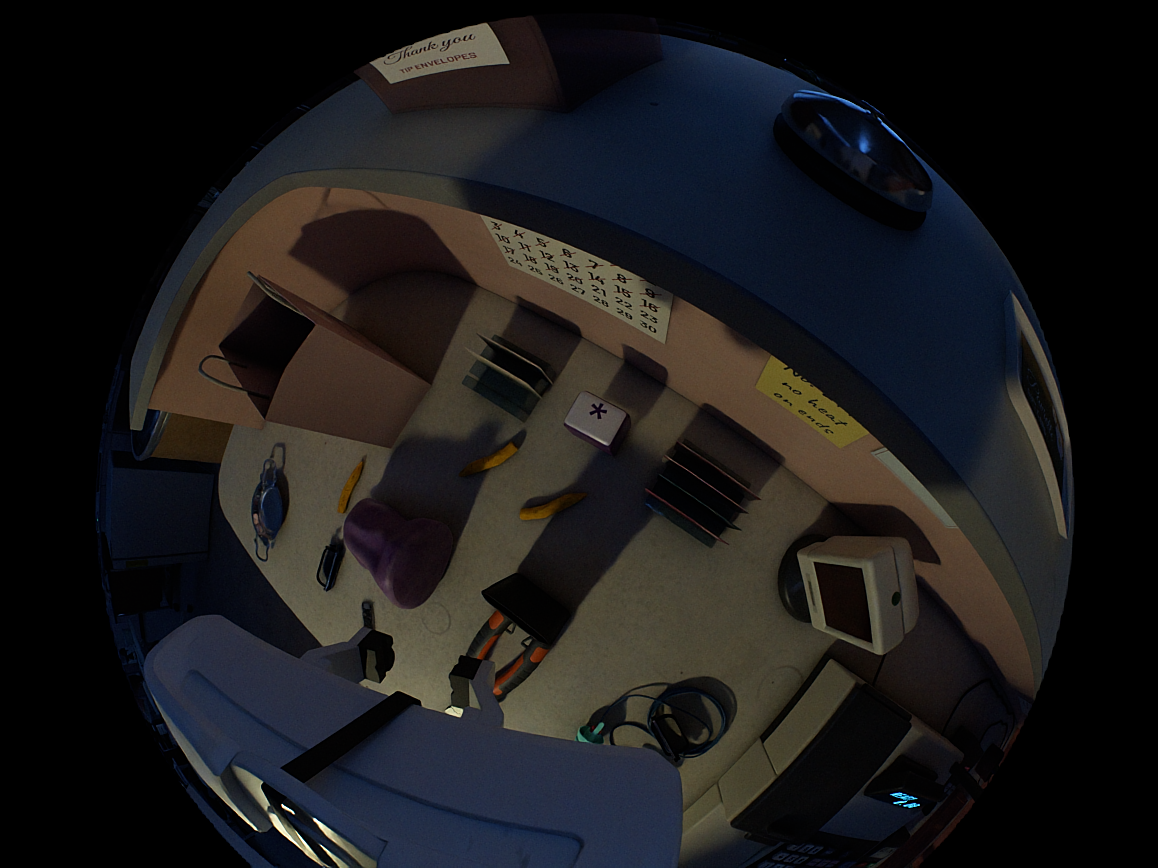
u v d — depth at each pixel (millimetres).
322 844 55
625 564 416
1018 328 85
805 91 68
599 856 73
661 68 114
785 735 345
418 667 447
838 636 310
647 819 86
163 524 1071
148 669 55
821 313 109
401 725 105
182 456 546
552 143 121
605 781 100
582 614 422
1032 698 150
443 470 442
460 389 441
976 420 99
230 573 1417
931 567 295
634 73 116
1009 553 95
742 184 112
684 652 407
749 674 398
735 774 372
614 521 418
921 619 366
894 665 370
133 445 425
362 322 463
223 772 53
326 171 143
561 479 425
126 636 729
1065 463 76
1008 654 230
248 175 172
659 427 412
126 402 1201
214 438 585
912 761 273
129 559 783
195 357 291
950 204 90
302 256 338
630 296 257
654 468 413
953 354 100
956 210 89
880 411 114
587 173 119
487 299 438
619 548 417
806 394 225
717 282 117
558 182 121
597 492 420
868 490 281
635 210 117
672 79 114
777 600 395
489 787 91
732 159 112
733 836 346
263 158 171
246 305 270
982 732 322
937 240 97
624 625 416
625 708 415
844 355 108
